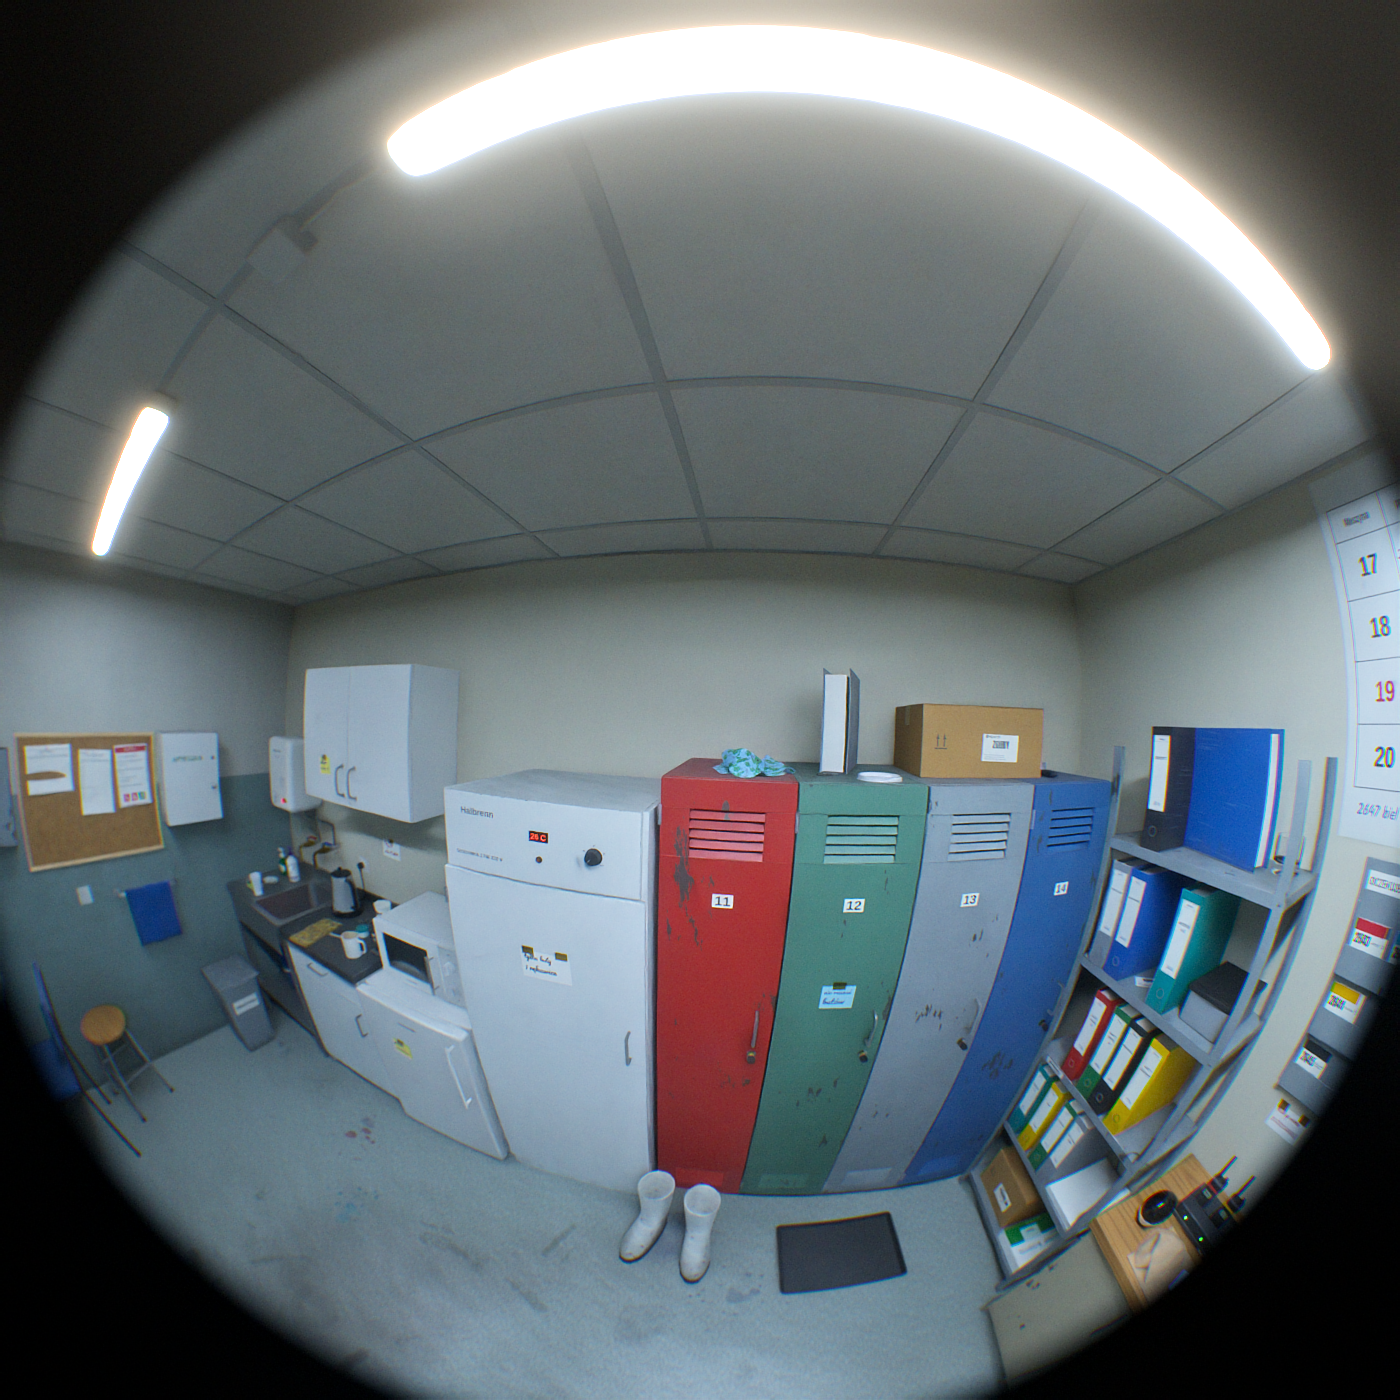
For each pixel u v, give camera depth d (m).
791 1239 0.704
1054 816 0.838
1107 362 0.296
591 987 0.958
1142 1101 0.308
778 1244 0.677
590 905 0.958
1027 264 0.212
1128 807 0.940
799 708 1.444
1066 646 1.277
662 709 1.514
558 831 0.976
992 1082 0.816
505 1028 1.001
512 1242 0.598
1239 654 0.466
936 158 0.116
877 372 0.536
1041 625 1.298
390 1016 1.042
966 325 0.371
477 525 1.212
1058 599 1.282
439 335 0.428
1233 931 0.361
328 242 0.161
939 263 0.276
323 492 0.811
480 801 1.010
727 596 1.484
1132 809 0.918
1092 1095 0.478
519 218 0.247
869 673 1.408
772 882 0.946
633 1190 0.960
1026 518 0.897
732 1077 0.949
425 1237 0.478
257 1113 0.599
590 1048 0.959
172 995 0.683
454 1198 0.726
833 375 0.567
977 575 1.343
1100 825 0.805
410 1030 1.028
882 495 0.969
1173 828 0.580
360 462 0.731
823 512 1.117
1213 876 0.386
